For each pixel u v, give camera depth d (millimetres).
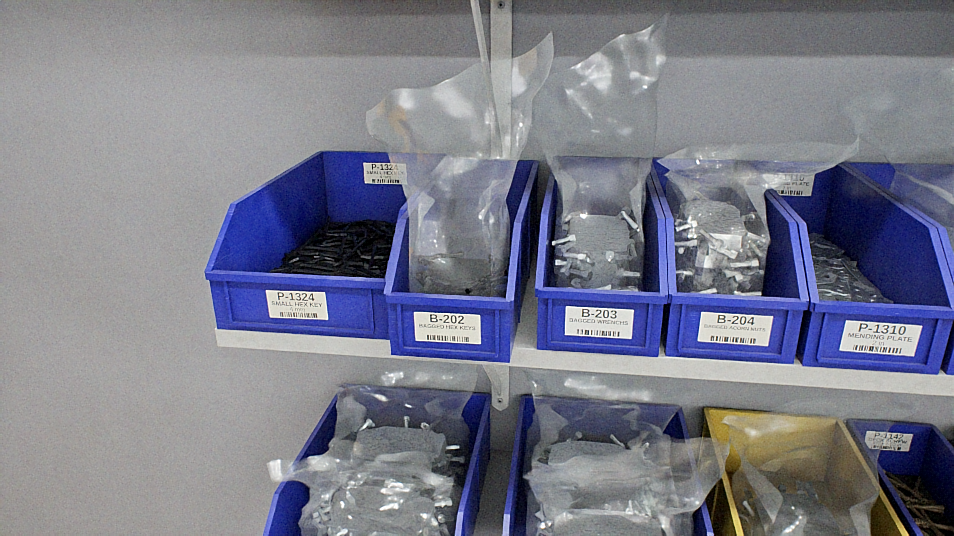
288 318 607
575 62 776
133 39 847
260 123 861
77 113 896
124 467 1116
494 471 943
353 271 695
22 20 860
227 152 883
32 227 972
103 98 882
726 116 772
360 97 829
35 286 1009
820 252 717
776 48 739
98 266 979
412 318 557
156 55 850
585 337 568
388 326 594
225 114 864
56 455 1130
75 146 914
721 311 544
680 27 746
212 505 1116
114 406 1071
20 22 862
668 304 562
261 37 821
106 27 847
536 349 580
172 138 888
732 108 768
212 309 976
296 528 813
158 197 923
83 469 1132
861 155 765
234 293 606
